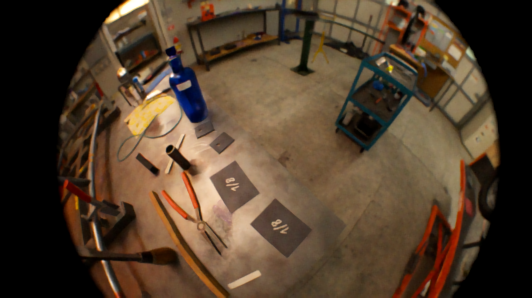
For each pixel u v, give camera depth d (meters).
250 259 0.245
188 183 0.303
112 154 0.341
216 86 1.945
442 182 1.283
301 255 0.252
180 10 1.327
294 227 0.276
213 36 2.129
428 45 1.511
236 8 1.793
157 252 0.185
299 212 0.294
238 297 0.204
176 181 0.314
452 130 1.886
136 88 0.507
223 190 0.308
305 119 1.641
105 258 0.078
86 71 0.746
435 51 1.463
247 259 0.245
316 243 0.263
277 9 2.019
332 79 2.130
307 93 1.888
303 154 1.416
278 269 0.237
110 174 0.304
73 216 0.194
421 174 1.340
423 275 0.768
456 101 1.693
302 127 1.580
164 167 0.330
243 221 0.282
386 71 0.863
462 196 0.684
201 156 0.350
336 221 0.285
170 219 0.262
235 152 0.359
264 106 1.726
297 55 2.542
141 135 0.382
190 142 0.370
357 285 0.837
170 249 0.225
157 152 0.352
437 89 1.926
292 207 0.299
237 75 2.091
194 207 0.277
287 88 1.926
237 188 0.312
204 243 0.253
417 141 1.599
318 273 0.911
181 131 0.389
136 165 0.327
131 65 2.384
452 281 0.345
